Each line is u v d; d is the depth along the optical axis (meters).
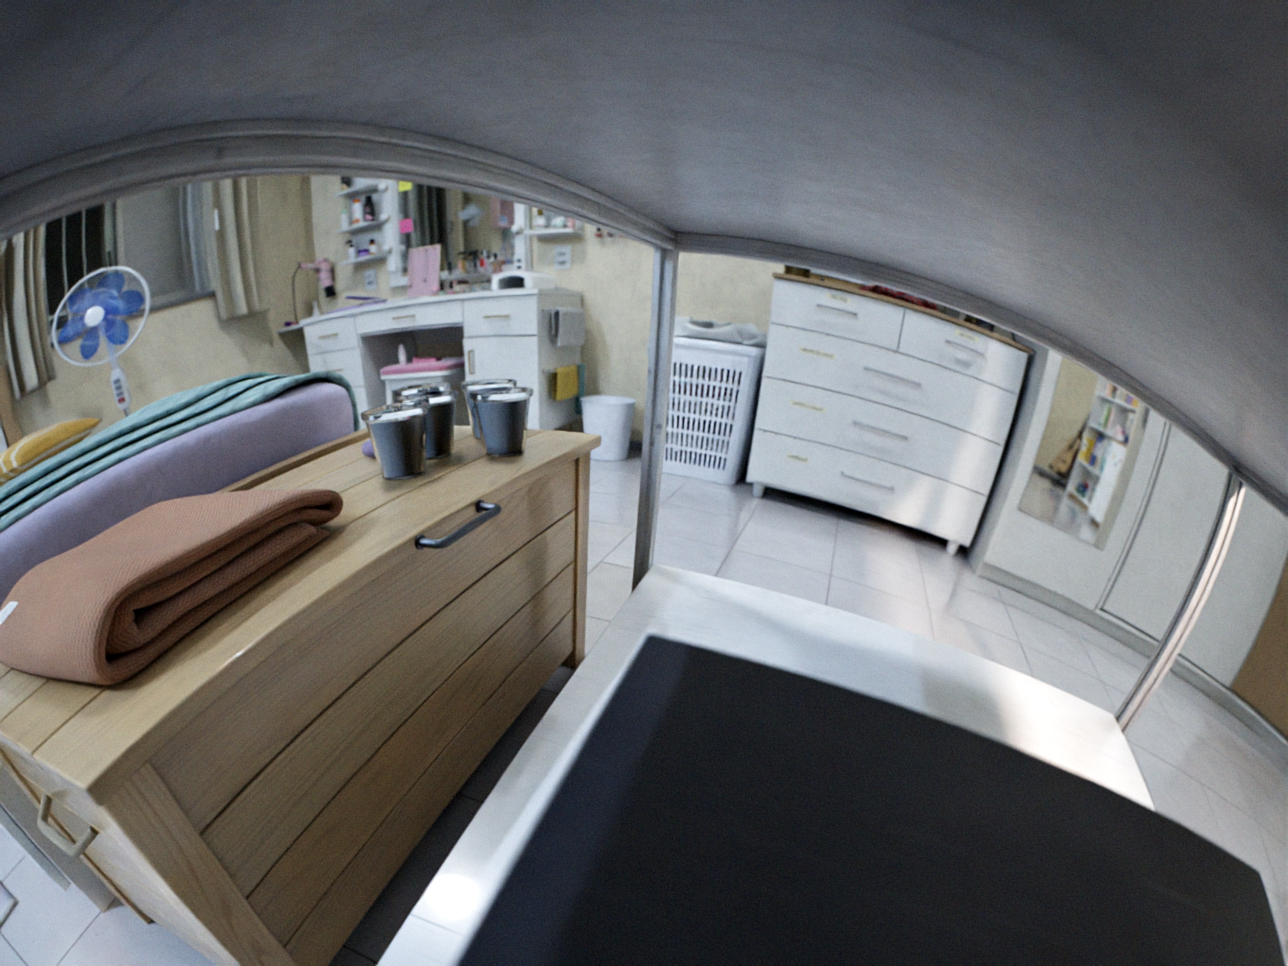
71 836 0.590
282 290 1.969
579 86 0.098
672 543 1.584
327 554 0.495
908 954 0.151
